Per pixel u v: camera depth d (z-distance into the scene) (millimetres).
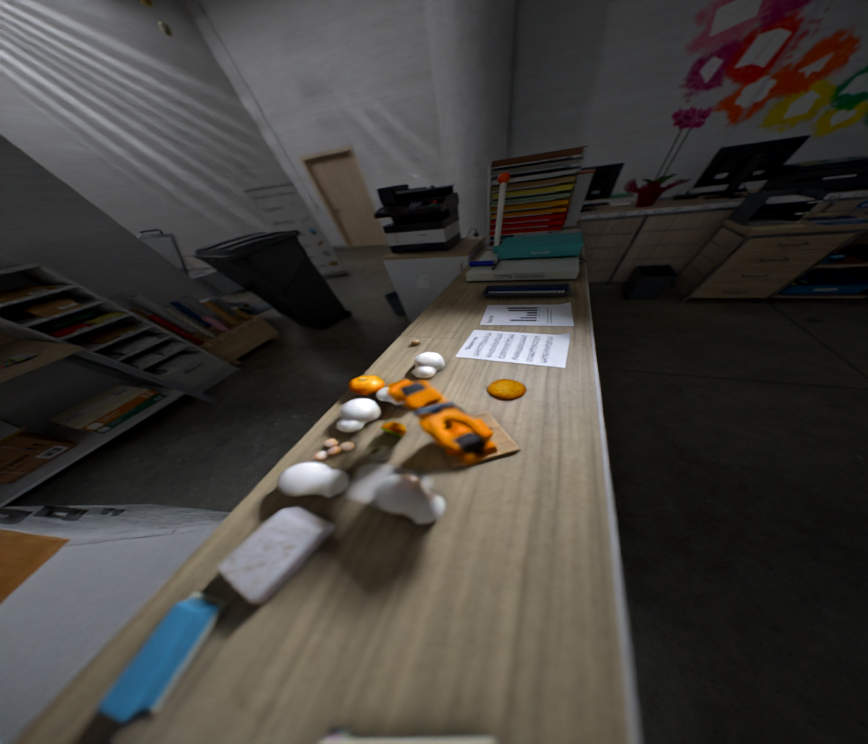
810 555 839
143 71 3048
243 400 1888
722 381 1469
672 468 1116
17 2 2311
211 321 2072
